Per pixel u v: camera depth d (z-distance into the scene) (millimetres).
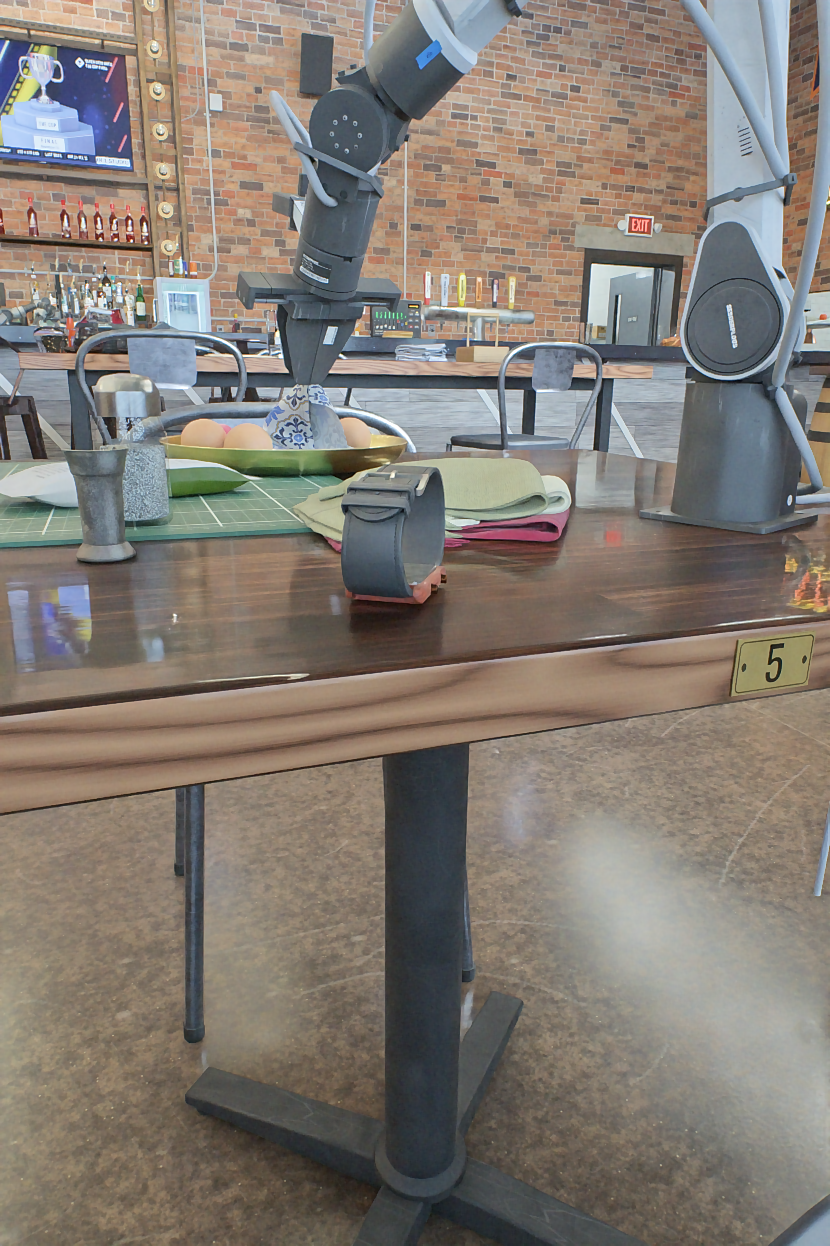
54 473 552
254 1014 1139
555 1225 814
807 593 372
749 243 478
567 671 298
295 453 724
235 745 260
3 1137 951
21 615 321
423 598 338
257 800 1713
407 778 705
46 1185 896
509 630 311
